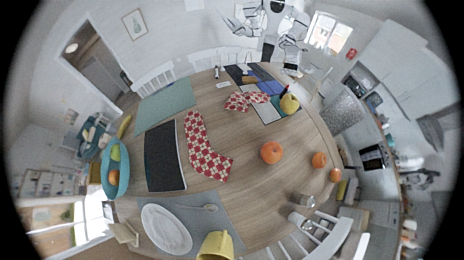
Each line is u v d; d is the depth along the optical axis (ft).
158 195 0.574
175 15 1.529
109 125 2.682
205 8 1.760
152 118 0.975
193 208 0.553
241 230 0.471
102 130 2.533
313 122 0.984
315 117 1.026
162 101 1.109
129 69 2.425
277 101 1.109
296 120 0.987
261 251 1.186
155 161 0.717
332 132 2.595
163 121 0.965
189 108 1.044
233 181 0.708
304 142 0.857
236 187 0.683
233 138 0.883
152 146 0.787
